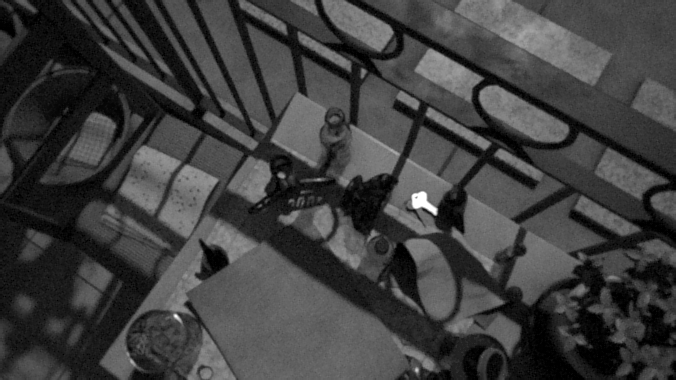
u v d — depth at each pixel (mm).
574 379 729
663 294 541
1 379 1441
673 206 1501
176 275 789
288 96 1644
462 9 1678
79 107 952
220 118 1483
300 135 843
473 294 760
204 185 1087
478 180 1563
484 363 634
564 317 646
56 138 940
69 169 1591
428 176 822
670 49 1661
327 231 798
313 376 737
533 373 744
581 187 619
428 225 802
